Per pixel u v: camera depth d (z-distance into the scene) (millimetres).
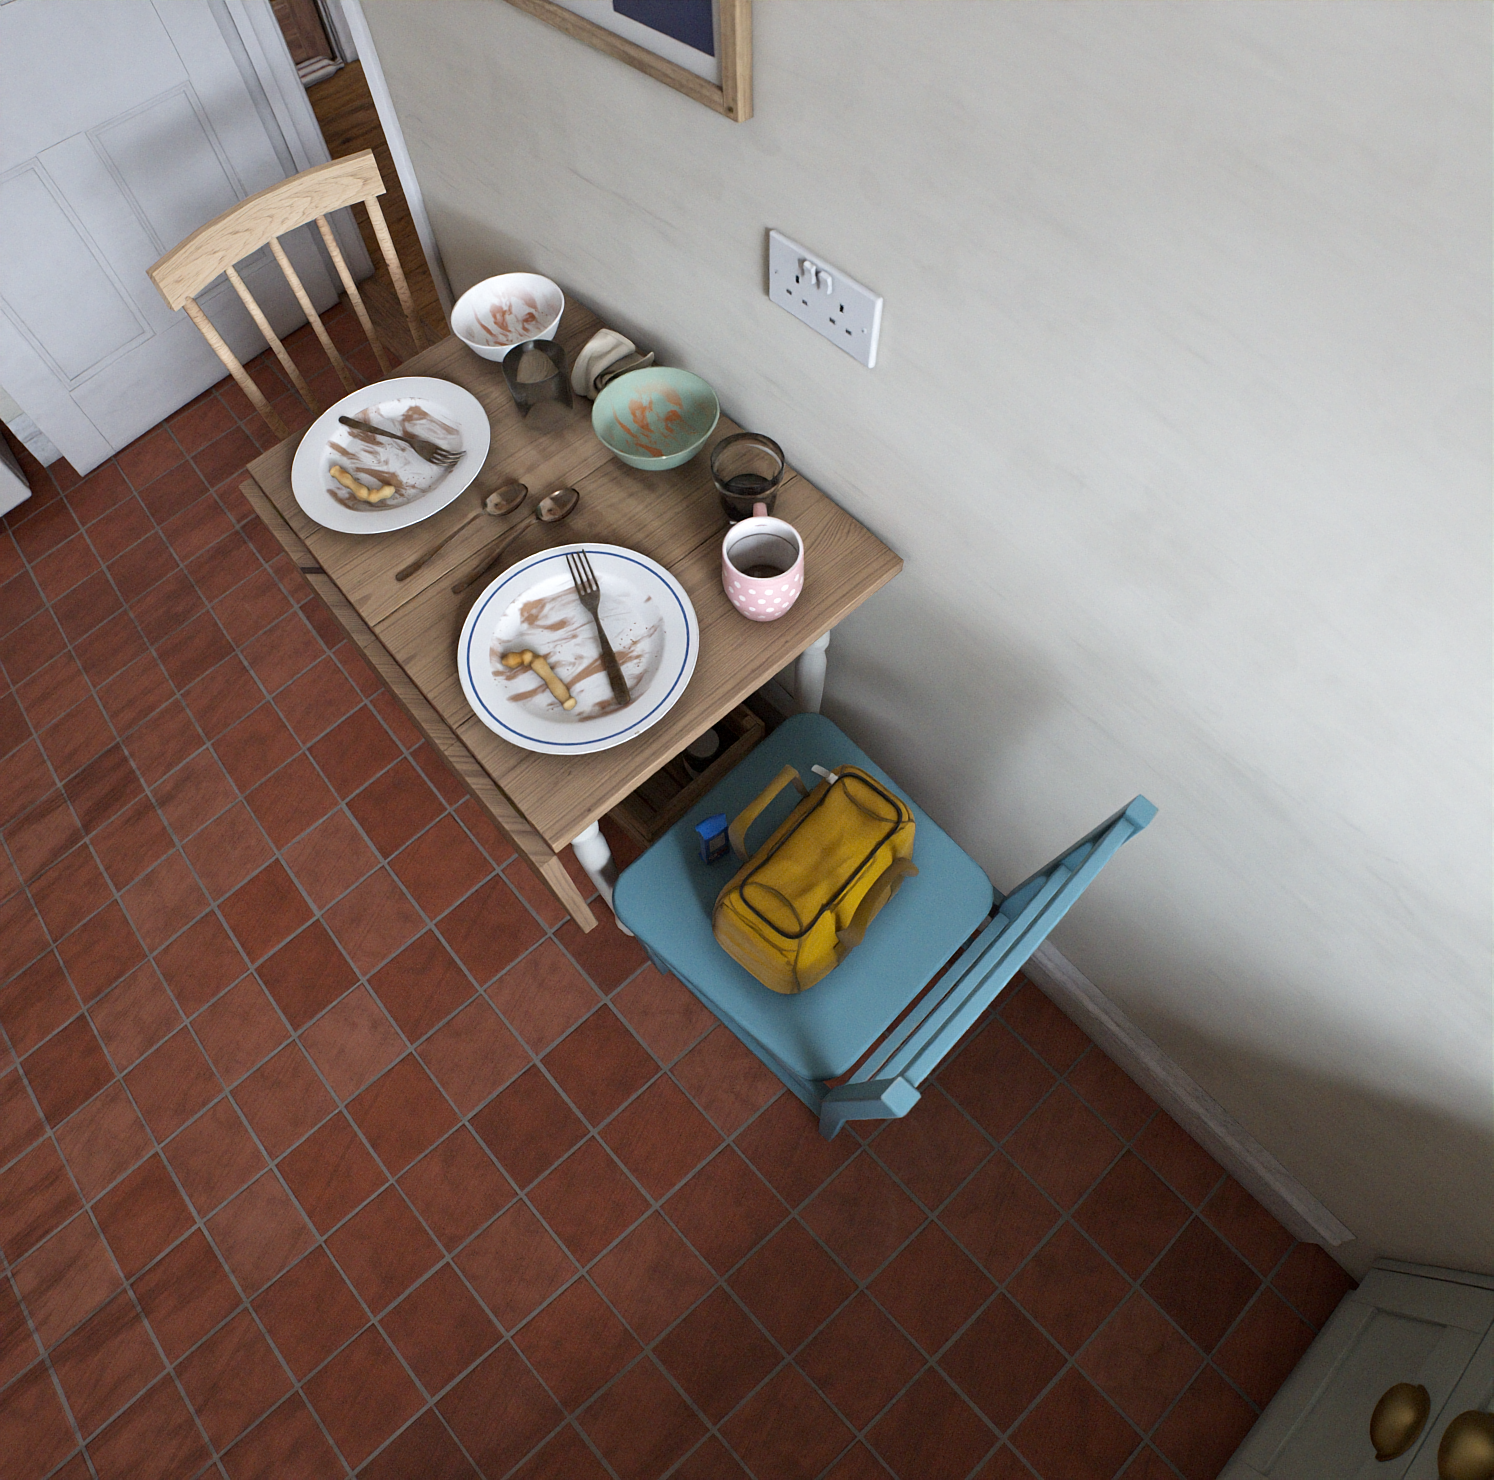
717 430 1172
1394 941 819
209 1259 1393
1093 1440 1263
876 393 937
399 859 1710
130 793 1776
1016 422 808
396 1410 1297
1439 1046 853
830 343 941
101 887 1686
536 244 1300
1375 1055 949
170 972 1613
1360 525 596
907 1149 1471
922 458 949
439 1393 1310
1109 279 633
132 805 1764
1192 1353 1311
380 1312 1363
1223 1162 1419
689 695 1004
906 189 723
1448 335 473
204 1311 1357
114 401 2102
